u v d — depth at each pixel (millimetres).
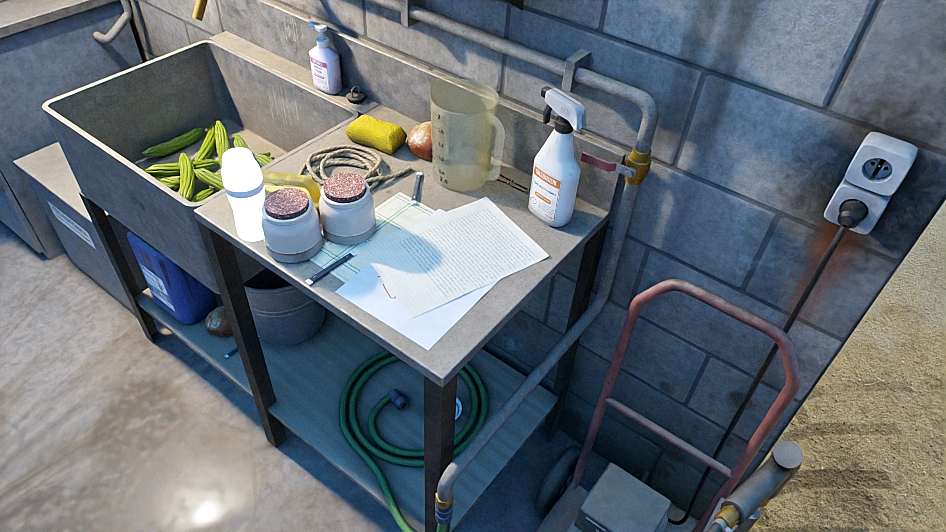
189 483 1793
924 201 992
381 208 1323
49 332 2146
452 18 1368
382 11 1483
